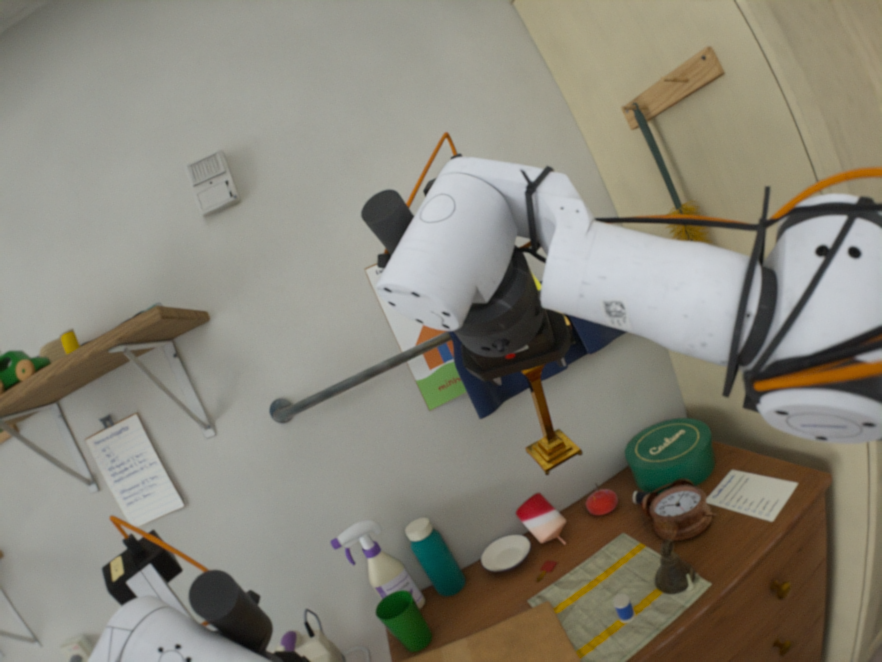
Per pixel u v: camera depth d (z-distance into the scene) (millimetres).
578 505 870
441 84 820
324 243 761
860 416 142
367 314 782
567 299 254
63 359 450
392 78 793
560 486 886
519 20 871
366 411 780
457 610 697
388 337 792
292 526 738
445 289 261
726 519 612
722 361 228
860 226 165
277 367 737
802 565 556
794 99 438
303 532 743
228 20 699
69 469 582
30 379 432
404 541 795
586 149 909
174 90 676
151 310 488
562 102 895
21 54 558
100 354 486
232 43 704
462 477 828
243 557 710
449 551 765
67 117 610
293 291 746
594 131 861
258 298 729
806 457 652
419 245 268
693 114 612
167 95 672
